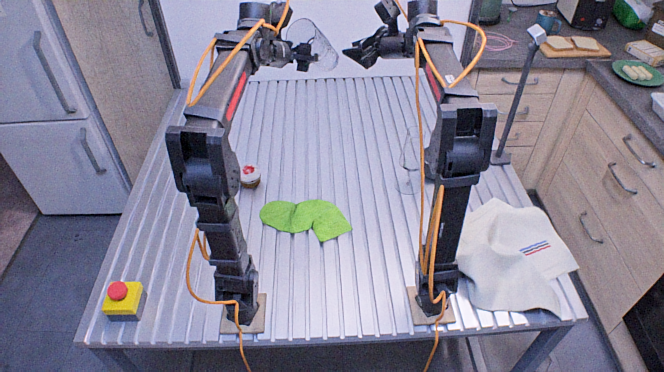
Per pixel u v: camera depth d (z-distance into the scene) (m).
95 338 0.834
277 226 1.049
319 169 1.223
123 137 1.913
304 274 0.949
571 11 1.843
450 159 0.635
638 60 1.643
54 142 1.875
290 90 1.518
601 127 1.630
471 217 1.058
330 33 1.452
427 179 1.169
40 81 1.649
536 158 2.064
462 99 0.627
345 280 0.936
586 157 1.741
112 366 0.942
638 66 1.585
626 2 1.864
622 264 1.515
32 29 1.491
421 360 1.674
